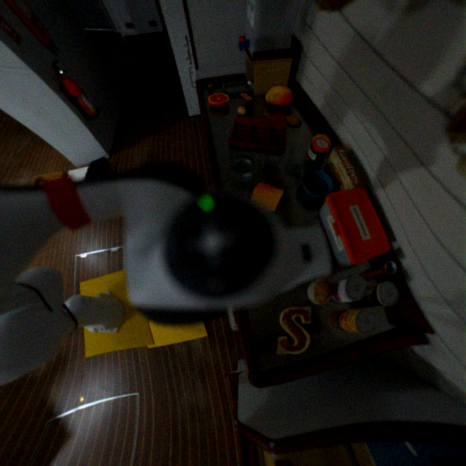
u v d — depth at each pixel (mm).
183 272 114
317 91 777
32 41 1318
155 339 1339
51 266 1593
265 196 701
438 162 387
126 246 185
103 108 1952
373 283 588
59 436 1145
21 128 2411
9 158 2185
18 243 152
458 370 449
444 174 382
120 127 2274
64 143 1701
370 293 518
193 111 2177
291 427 434
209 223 119
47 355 381
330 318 560
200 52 874
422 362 514
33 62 1262
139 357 1294
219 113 918
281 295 598
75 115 1488
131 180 192
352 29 543
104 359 1284
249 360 495
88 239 1683
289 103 878
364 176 647
